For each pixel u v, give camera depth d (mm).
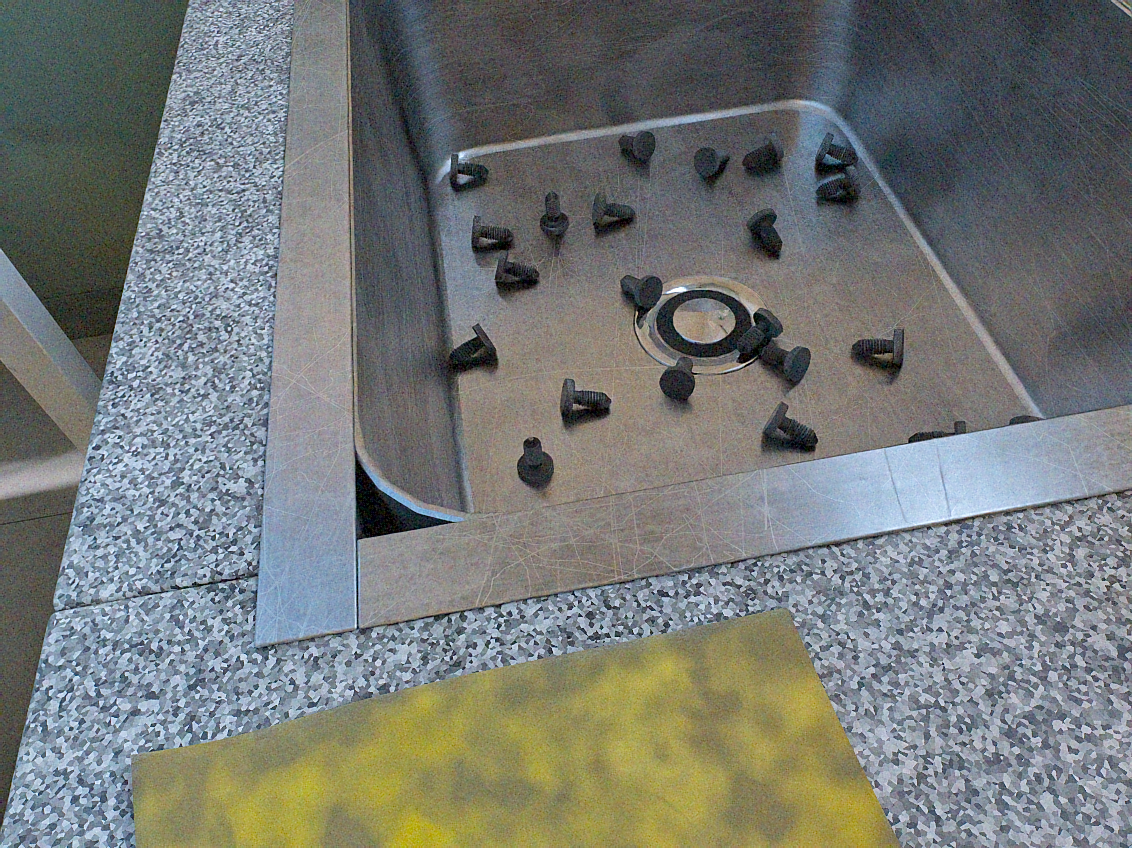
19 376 885
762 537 235
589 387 524
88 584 242
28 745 214
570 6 613
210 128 383
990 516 237
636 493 247
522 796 198
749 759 199
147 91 1225
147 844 195
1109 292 427
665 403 513
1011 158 487
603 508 244
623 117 685
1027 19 459
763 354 524
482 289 585
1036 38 454
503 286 585
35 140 1254
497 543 239
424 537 242
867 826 190
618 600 229
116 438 274
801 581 229
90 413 944
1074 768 196
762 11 639
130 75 1203
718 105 691
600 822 193
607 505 245
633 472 484
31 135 1247
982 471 244
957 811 192
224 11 452
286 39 429
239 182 356
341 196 342
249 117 386
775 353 517
